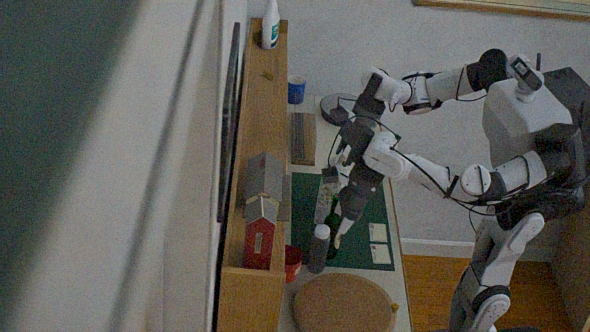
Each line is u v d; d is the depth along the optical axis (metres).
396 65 2.892
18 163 0.166
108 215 0.330
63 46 0.197
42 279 0.227
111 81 0.266
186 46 0.603
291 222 2.302
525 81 1.807
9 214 0.162
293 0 2.831
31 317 0.218
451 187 1.773
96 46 0.237
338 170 1.940
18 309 0.173
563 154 1.702
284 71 2.572
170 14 0.496
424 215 3.245
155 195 0.438
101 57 0.246
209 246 1.258
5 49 0.152
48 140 0.190
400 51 2.857
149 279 0.429
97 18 0.235
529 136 1.821
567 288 2.996
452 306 2.425
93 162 0.290
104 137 0.308
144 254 0.399
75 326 0.278
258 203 1.691
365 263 2.128
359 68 2.929
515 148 1.867
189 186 1.191
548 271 3.196
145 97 0.413
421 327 2.967
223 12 1.031
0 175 0.155
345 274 2.049
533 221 2.036
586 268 2.827
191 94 0.608
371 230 2.251
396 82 2.054
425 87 2.246
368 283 2.013
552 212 2.070
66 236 0.255
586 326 2.767
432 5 2.717
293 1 2.833
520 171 1.723
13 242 0.166
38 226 0.186
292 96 2.890
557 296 3.052
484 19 2.718
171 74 0.527
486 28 2.736
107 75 0.258
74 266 0.270
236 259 1.774
